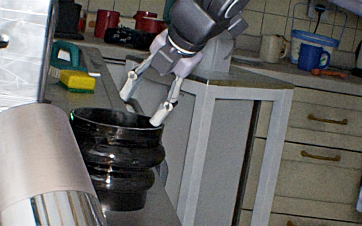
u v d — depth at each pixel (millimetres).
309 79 3096
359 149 3202
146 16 3426
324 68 3423
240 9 966
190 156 2465
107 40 3065
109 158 1117
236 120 3134
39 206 613
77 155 655
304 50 3247
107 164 1122
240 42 3640
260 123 3129
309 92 3124
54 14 1031
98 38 3183
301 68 3264
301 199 3221
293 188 3215
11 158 634
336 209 3249
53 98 1905
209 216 3211
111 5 3543
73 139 665
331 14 3666
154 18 3251
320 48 3245
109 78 2273
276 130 2631
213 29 977
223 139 3146
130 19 3367
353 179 3236
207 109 2430
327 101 3140
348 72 3502
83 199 629
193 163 2456
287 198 3213
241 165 3180
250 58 3223
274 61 3313
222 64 2605
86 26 3319
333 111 3161
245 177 3194
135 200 1164
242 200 3202
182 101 3092
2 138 644
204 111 2425
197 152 2452
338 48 3707
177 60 1014
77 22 3031
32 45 1032
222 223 3224
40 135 642
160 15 3579
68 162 641
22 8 1020
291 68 3260
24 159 631
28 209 613
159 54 1007
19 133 642
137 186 1148
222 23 984
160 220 1147
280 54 3565
